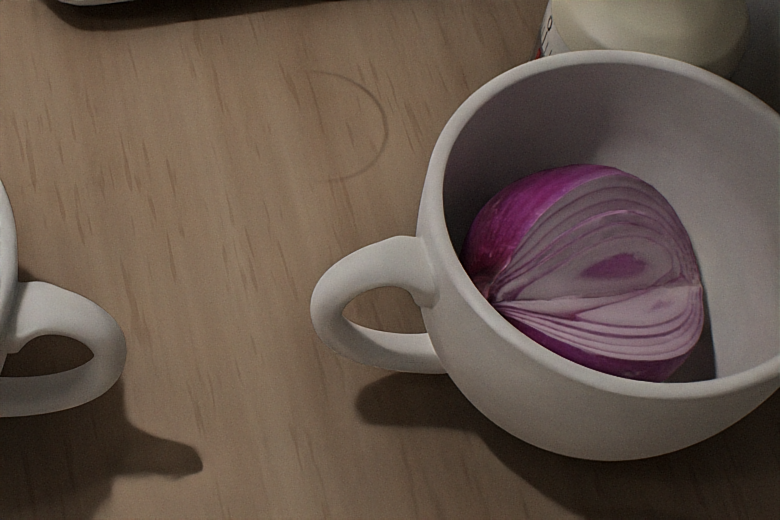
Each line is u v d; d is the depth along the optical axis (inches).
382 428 19.33
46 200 20.92
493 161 19.30
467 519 18.74
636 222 18.27
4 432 19.15
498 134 18.94
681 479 19.10
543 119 19.12
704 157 19.05
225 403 19.44
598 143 19.52
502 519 18.75
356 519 18.70
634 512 18.85
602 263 18.21
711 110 18.53
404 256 17.16
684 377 19.30
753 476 19.15
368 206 21.03
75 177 21.13
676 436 17.01
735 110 18.30
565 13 19.98
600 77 18.63
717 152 18.87
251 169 21.28
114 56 22.22
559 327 17.58
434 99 22.00
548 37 20.44
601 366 17.35
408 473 19.03
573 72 18.50
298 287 20.34
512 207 17.91
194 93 21.92
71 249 20.54
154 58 22.22
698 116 18.70
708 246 19.50
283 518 18.68
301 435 19.25
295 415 19.39
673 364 17.62
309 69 22.21
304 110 21.83
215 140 21.52
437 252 16.99
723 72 19.72
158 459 19.02
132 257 20.50
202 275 20.39
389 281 17.10
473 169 19.10
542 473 19.08
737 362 18.72
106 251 20.54
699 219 19.50
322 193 21.11
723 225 19.26
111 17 22.59
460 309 16.88
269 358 19.79
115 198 20.97
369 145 21.55
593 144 19.53
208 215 20.88
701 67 19.52
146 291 20.24
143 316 20.05
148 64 22.17
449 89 22.10
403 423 19.37
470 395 18.09
